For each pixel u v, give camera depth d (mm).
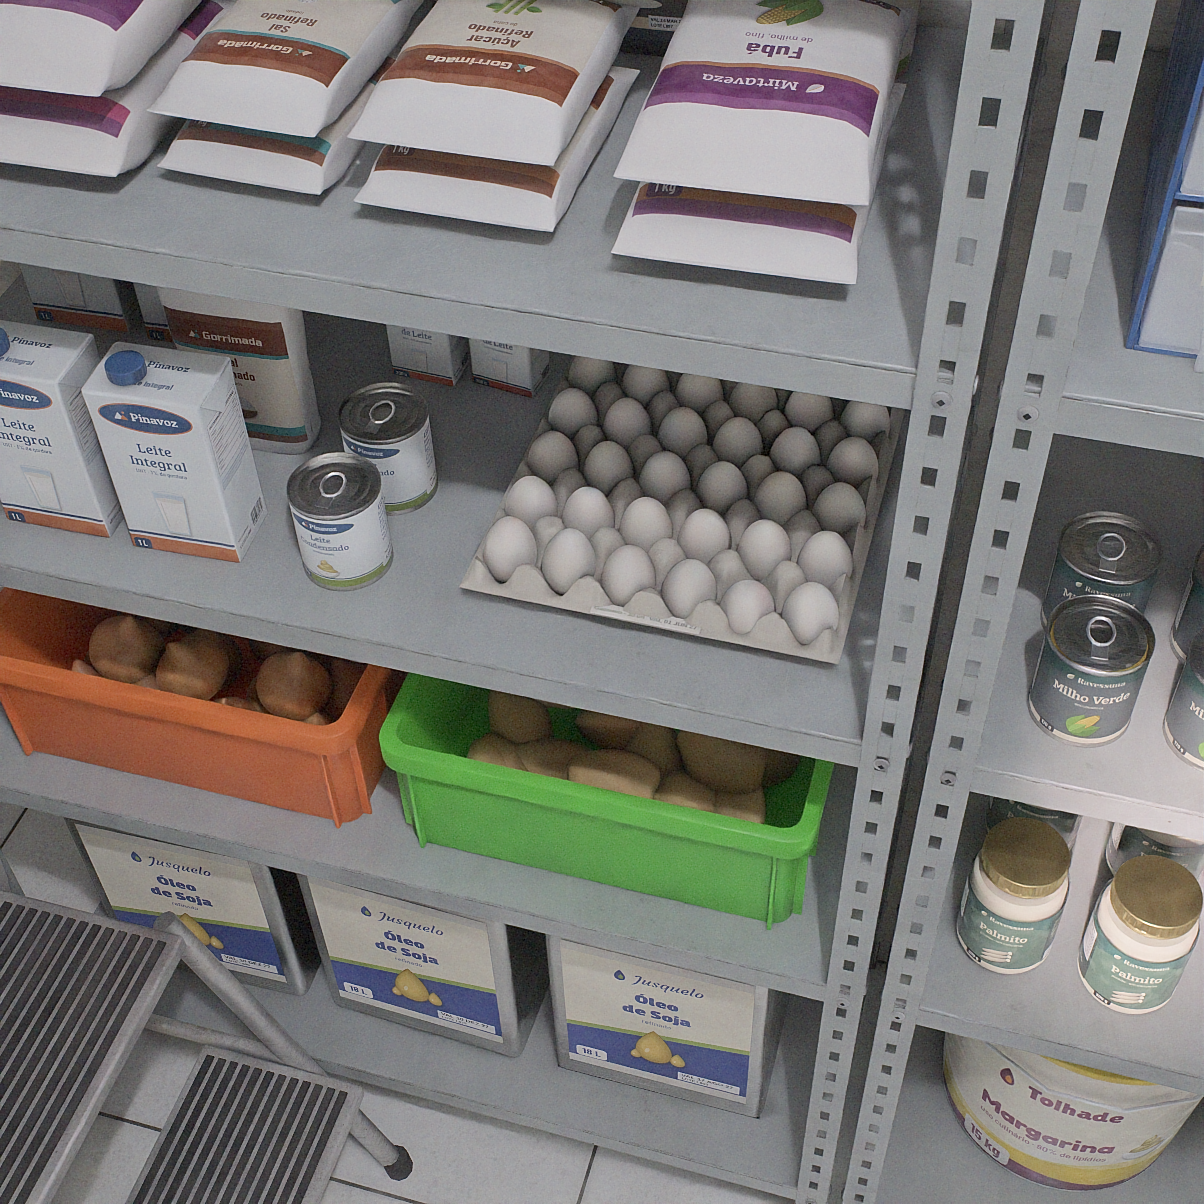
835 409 1366
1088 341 929
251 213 1041
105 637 1558
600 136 1053
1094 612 1138
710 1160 1742
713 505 1286
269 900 1733
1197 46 841
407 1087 1821
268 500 1355
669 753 1521
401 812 1550
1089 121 1088
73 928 1591
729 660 1221
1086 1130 1582
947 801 1179
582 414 1347
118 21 1013
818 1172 1672
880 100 941
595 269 990
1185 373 907
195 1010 1881
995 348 1385
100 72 997
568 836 1444
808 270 936
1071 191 1033
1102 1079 1484
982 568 1006
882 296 964
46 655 1630
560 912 1469
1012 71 773
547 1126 1788
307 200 1049
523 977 1745
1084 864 1490
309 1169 1653
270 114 1004
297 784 1512
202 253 1012
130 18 1021
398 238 1018
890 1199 1708
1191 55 869
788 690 1199
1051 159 799
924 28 1180
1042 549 1292
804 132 912
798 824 1347
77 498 1301
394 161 1009
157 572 1300
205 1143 1675
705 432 1338
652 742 1528
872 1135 1580
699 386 1360
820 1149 1747
